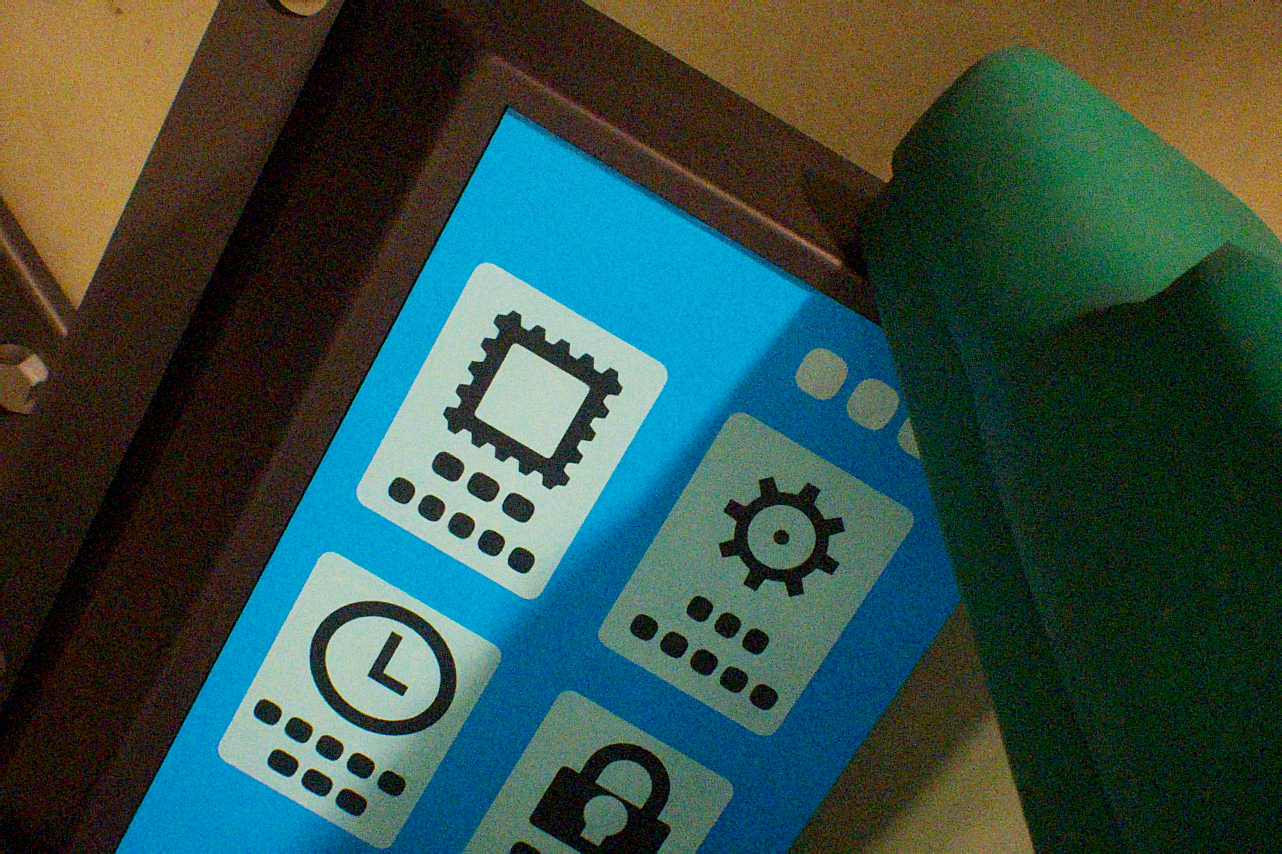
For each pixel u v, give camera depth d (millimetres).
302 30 103
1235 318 52
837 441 78
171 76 224
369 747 86
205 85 105
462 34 76
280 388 82
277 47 103
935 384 66
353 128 81
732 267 76
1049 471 55
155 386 111
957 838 88
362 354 80
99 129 229
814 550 80
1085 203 65
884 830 88
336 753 86
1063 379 57
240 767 87
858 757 87
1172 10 196
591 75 82
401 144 78
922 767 87
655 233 76
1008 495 56
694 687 82
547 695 84
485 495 81
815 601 80
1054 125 70
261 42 103
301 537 83
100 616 91
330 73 100
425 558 82
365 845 87
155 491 88
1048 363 59
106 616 90
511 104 75
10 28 226
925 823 88
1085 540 52
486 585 82
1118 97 201
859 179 96
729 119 91
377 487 82
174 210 107
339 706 85
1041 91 73
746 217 75
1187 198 72
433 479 81
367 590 83
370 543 83
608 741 84
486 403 80
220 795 88
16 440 243
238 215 107
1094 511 52
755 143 89
